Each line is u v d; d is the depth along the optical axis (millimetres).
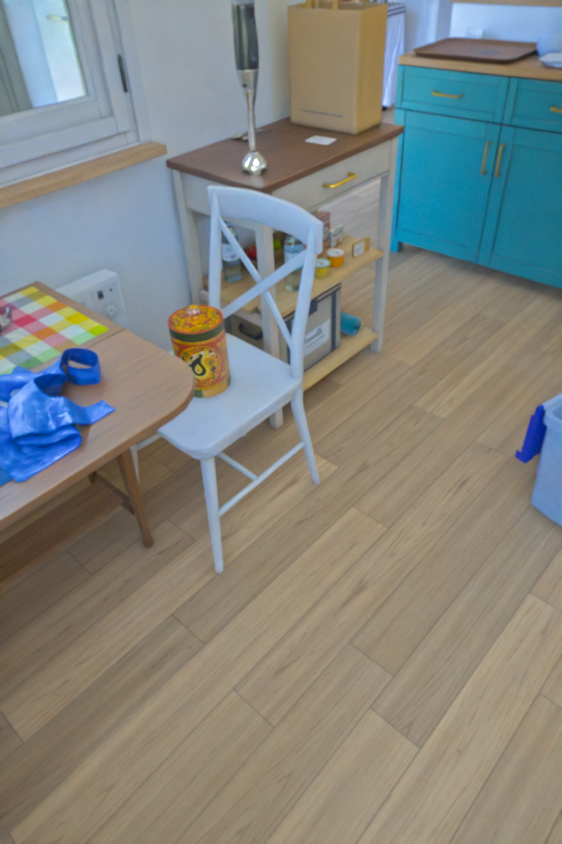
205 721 1431
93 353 1214
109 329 1353
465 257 2947
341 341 2442
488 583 1678
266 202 1558
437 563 1735
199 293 2115
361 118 1941
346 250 2266
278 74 2076
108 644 1591
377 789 1309
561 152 2439
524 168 2563
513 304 2790
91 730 1428
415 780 1319
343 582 1700
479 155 2662
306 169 1744
